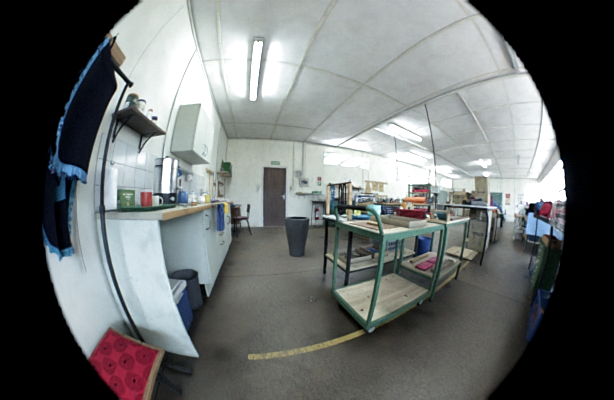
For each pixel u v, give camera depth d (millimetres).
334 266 1310
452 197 9625
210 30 871
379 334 880
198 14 532
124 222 446
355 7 687
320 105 3108
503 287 678
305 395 451
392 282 1358
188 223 1213
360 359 682
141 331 444
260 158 5236
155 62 533
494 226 2203
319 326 1049
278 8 768
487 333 362
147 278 496
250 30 1061
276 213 5549
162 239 1128
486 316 528
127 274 446
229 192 5007
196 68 1345
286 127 4346
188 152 1475
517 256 1005
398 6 472
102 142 336
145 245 496
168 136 1224
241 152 5024
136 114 489
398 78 1802
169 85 921
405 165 7354
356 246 3235
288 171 5558
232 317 1070
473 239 2085
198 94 1738
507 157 2447
